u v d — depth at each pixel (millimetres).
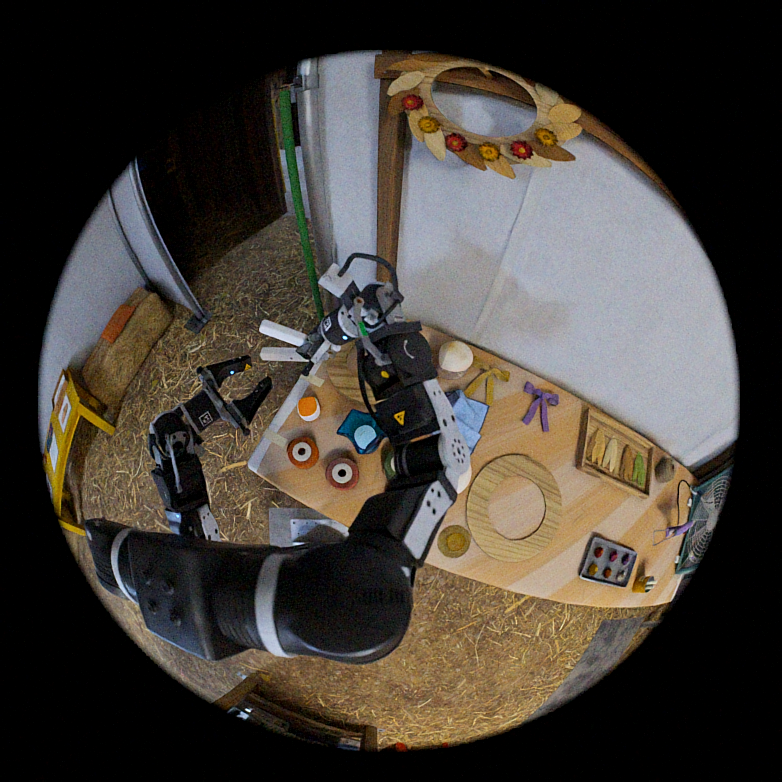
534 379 805
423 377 351
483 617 1094
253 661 907
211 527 391
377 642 145
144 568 137
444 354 752
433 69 173
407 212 610
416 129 312
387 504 265
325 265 827
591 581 544
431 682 917
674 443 711
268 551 251
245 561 195
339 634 146
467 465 352
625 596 496
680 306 370
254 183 2092
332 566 195
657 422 707
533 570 576
